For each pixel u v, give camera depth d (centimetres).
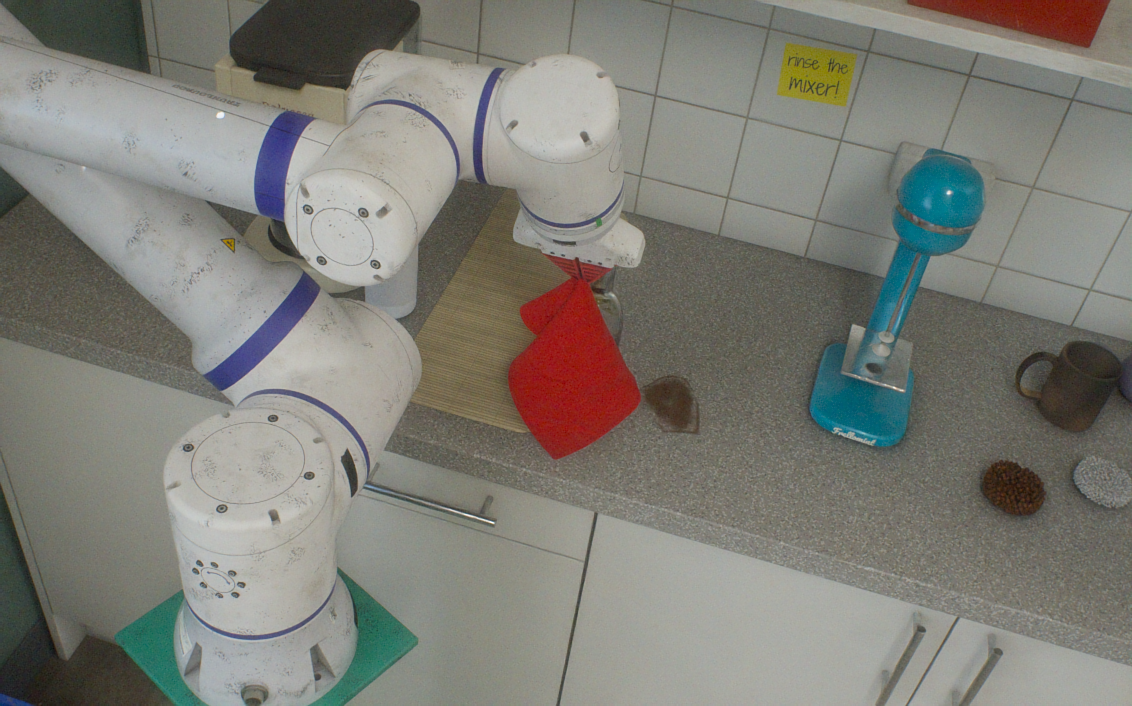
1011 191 158.1
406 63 93.7
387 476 147.5
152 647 120.2
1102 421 152.7
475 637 165.1
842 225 168.9
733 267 169.8
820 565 129.9
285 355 114.1
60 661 206.5
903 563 129.2
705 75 159.9
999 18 118.6
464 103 91.5
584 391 126.5
